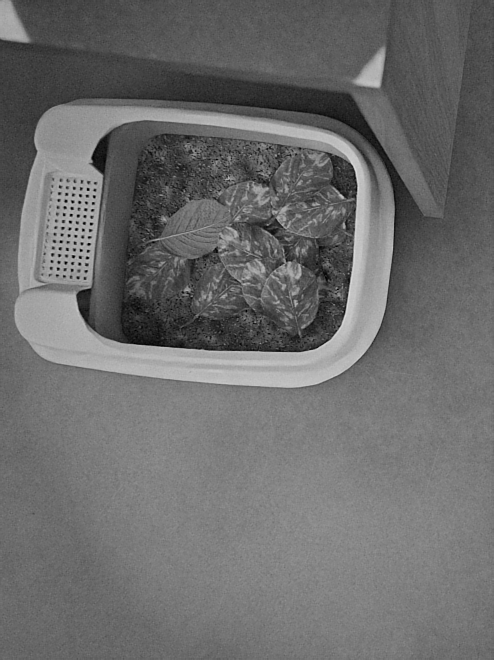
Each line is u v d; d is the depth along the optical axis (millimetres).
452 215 1585
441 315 1576
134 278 1552
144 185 1571
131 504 1560
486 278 1579
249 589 1551
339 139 1422
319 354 1404
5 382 1572
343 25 678
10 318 1578
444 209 1586
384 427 1565
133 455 1564
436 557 1552
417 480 1560
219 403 1569
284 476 1561
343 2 679
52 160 1438
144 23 679
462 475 1560
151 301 1559
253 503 1559
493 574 1550
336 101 1597
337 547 1554
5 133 1597
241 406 1568
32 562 1555
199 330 1556
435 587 1549
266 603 1549
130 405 1569
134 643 1546
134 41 678
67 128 1425
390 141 983
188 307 1557
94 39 678
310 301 1520
